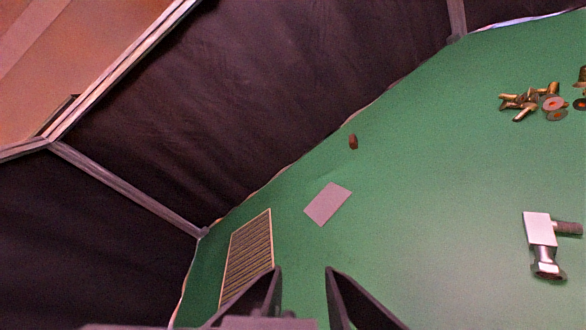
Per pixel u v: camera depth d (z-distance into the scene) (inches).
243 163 39.98
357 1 32.20
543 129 16.78
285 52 33.39
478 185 16.85
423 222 17.50
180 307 30.78
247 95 34.51
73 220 27.33
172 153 36.59
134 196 36.37
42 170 28.19
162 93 31.68
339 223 23.24
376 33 35.24
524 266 12.01
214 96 34.13
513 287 11.69
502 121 19.63
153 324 27.78
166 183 39.48
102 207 31.69
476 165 18.16
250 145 39.52
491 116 20.81
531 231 12.16
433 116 26.22
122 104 31.22
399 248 17.20
